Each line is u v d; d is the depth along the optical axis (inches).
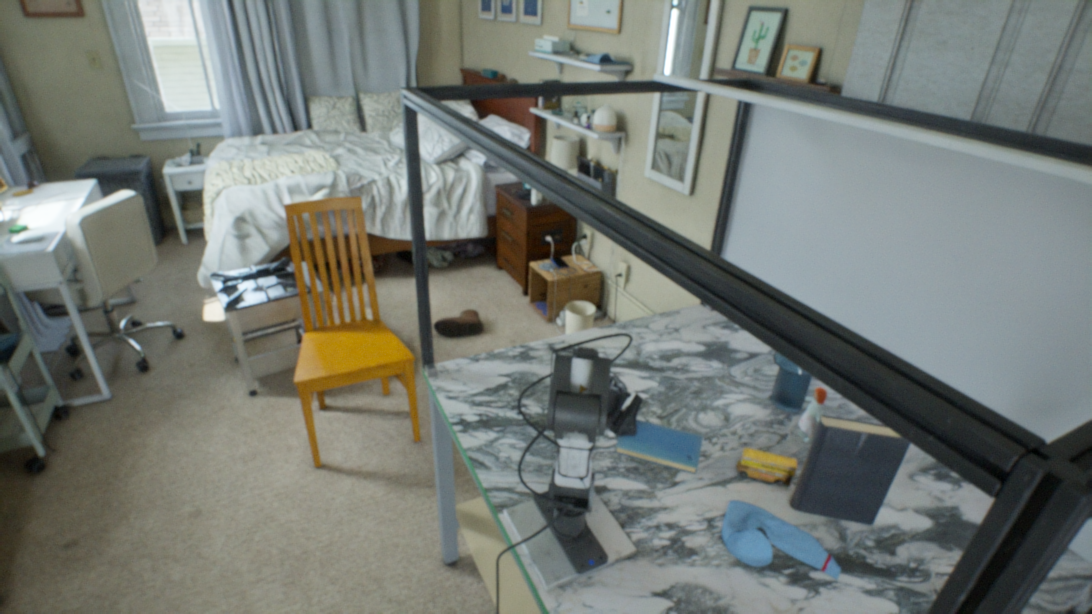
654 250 20.71
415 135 51.02
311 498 87.69
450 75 200.70
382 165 150.92
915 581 41.85
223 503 86.09
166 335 126.64
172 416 102.97
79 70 154.85
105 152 165.94
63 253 97.11
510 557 69.07
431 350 62.18
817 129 58.86
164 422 101.47
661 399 60.36
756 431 56.32
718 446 54.24
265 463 93.75
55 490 86.70
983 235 46.52
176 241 173.08
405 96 49.13
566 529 42.83
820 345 14.52
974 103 55.84
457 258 168.85
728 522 45.58
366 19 180.05
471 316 132.61
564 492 42.10
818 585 41.39
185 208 176.05
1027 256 43.92
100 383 104.26
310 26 173.52
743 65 87.98
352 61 182.87
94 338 124.47
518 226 144.21
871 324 57.40
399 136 164.54
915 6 57.22
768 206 66.70
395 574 76.76
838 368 14.46
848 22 73.15
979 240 46.87
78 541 78.91
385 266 162.29
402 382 97.42
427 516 85.56
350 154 159.94
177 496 86.86
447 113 39.41
